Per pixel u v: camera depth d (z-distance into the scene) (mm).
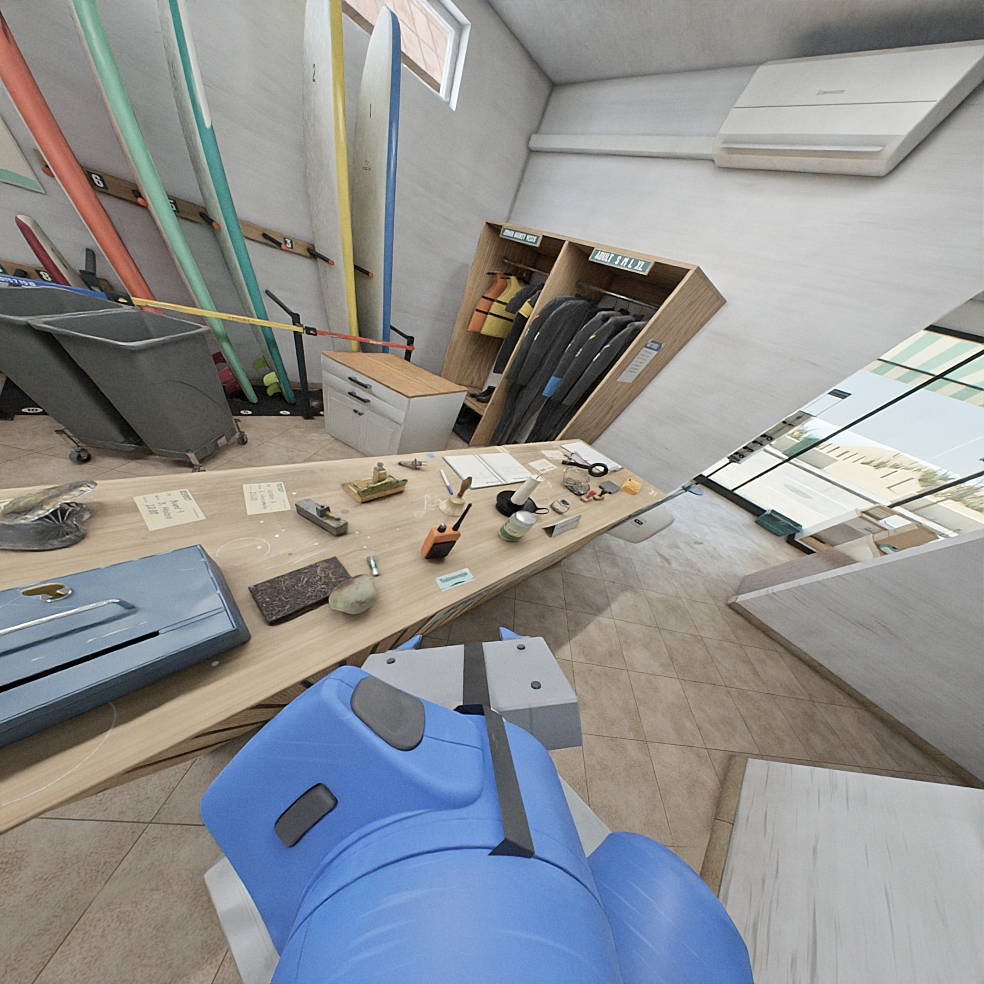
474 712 127
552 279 1757
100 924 608
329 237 1706
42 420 1553
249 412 2175
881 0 981
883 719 1724
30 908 600
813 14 1081
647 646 1623
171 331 1336
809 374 1505
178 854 697
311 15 1201
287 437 2093
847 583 1653
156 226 1496
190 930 632
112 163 1381
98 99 1249
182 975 595
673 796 1103
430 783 83
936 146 1096
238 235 1427
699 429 1930
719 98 1430
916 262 1198
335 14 1133
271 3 1262
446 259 2452
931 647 1503
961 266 1134
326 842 81
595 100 1774
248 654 406
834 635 1768
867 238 1261
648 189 1729
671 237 1724
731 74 1381
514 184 2252
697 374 1844
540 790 94
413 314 2699
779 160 1307
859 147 1125
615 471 1393
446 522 746
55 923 596
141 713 333
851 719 1666
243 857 84
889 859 762
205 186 1367
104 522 485
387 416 1835
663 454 2142
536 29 1568
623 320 1624
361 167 1635
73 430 1319
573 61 1674
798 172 1334
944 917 641
